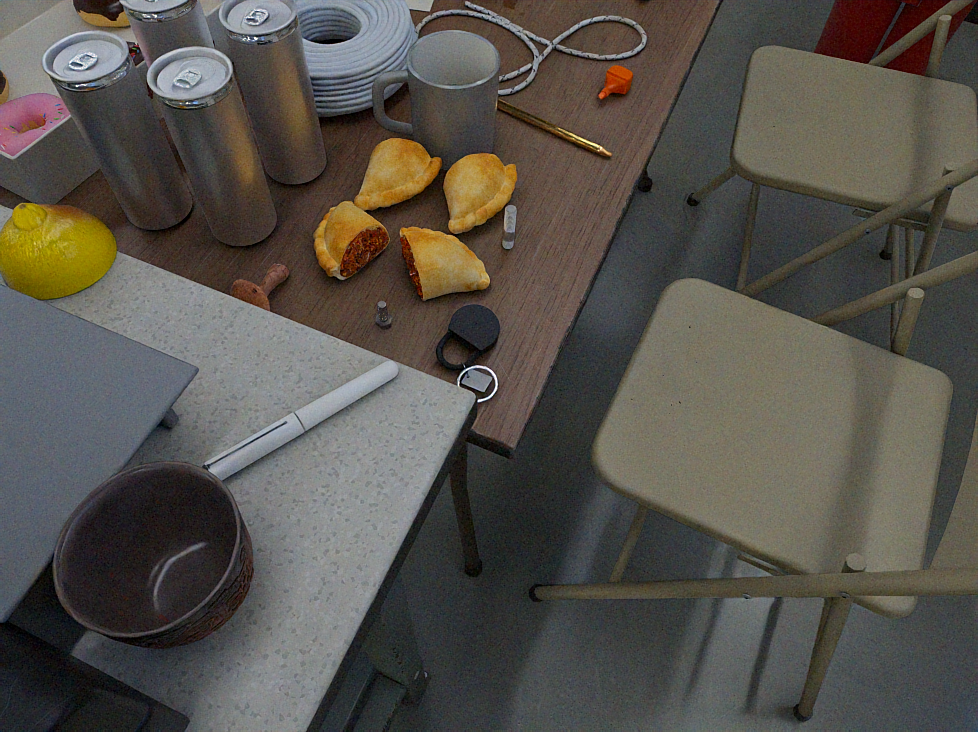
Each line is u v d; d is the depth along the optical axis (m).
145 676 0.334
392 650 0.758
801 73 1.258
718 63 1.990
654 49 0.797
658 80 0.768
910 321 0.909
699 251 1.622
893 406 0.905
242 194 0.577
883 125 1.191
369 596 0.357
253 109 0.600
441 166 0.664
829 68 1.268
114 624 0.307
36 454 0.330
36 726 0.218
